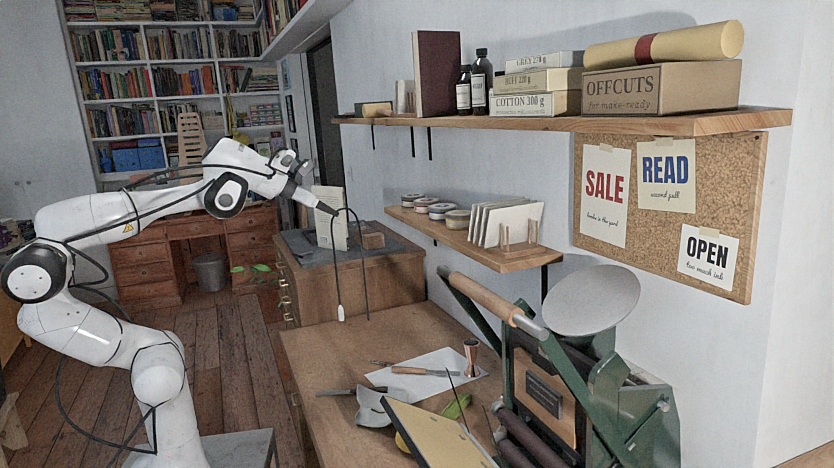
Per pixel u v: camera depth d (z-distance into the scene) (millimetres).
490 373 1448
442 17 1574
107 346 1096
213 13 4548
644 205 916
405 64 1912
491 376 1432
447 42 1399
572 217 1135
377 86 2254
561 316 911
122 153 4503
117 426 2697
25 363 3497
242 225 4427
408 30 1837
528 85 934
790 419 823
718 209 782
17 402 3001
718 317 828
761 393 778
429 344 1647
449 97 1435
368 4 2201
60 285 1010
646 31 875
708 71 688
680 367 916
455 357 1550
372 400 1334
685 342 897
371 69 2296
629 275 900
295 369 1543
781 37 676
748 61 721
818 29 658
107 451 2496
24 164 4158
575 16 1031
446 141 1681
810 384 824
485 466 842
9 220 3778
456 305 1807
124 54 4360
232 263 4469
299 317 1891
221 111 4928
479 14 1371
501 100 1028
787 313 760
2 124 4073
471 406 1297
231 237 4419
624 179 952
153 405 1108
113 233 1068
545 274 1259
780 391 796
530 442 925
